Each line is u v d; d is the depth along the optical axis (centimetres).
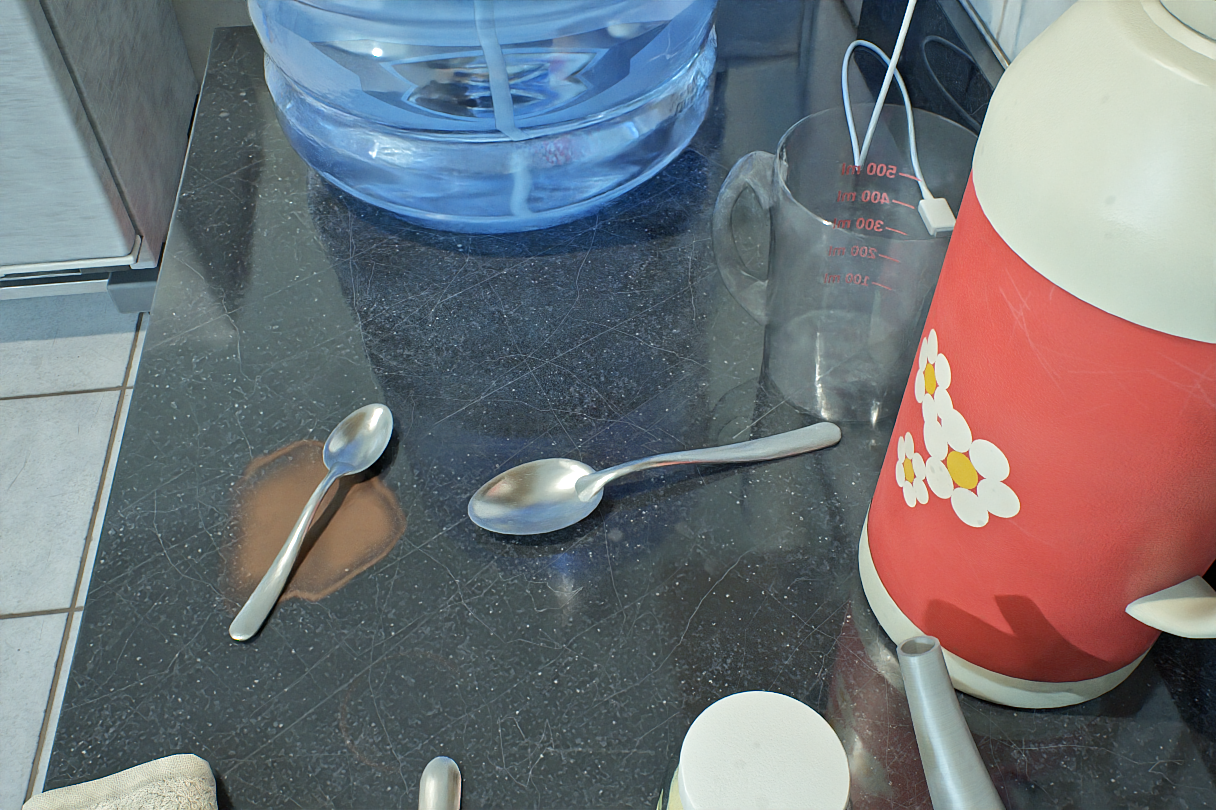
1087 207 28.3
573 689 44.8
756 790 32.4
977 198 32.8
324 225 64.5
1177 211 27.0
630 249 63.1
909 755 43.0
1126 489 33.4
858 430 54.0
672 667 45.5
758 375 56.5
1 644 141.2
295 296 60.4
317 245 63.3
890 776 42.4
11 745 132.2
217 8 198.8
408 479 52.0
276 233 64.0
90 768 42.6
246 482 51.9
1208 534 35.5
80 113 143.5
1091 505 34.3
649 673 45.3
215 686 44.9
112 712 44.1
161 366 56.9
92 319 181.1
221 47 77.5
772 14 80.6
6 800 127.7
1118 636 39.9
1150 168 27.2
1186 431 31.1
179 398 55.4
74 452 162.4
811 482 51.9
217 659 45.7
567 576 48.4
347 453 52.7
